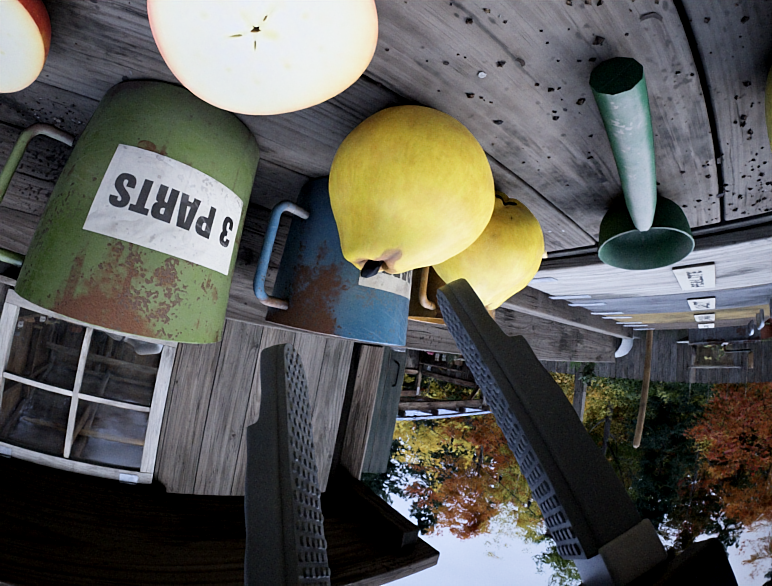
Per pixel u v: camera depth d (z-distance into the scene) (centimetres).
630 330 82.0
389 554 23.4
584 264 31.0
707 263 20.9
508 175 20.8
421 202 12.5
